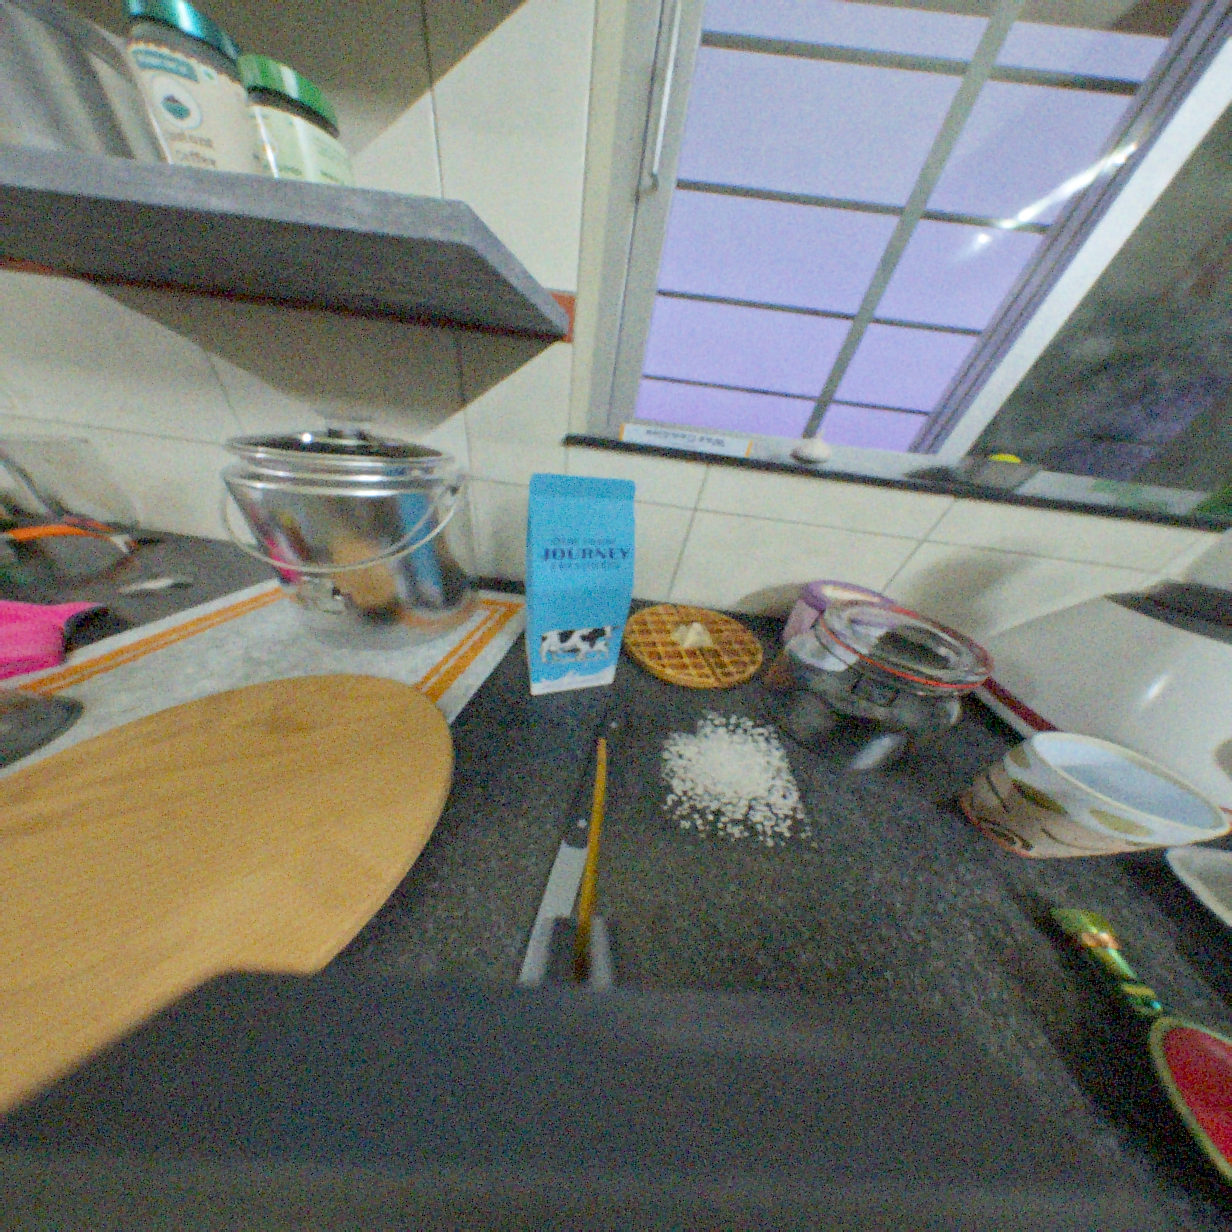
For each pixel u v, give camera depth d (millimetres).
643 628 442
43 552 455
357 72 264
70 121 211
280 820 181
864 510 427
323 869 165
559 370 368
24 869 152
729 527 457
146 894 150
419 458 285
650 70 302
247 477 246
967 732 356
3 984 124
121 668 296
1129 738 284
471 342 361
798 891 210
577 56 250
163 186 180
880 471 480
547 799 242
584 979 76
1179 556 424
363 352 375
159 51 196
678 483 429
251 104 220
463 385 386
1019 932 205
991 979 184
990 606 491
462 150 282
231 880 157
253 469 253
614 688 352
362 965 162
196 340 384
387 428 422
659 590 530
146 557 476
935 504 414
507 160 283
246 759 207
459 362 374
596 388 452
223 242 222
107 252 276
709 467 414
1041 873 237
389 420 416
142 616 364
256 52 263
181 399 425
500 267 213
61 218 218
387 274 241
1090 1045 167
